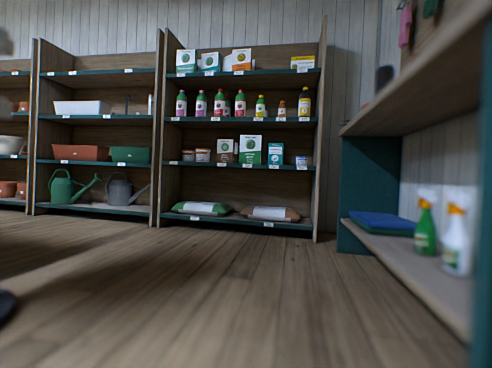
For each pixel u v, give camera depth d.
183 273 1.190
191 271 1.218
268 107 2.281
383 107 0.951
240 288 1.062
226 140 2.052
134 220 2.360
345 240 1.633
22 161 2.837
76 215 2.471
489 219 0.394
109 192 2.425
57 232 1.813
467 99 0.818
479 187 0.418
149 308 0.877
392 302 1.001
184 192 2.446
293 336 0.760
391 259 0.819
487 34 0.417
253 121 1.985
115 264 1.262
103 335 0.725
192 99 2.428
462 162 0.999
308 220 2.084
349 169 1.627
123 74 2.219
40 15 2.793
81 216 2.433
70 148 2.383
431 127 1.240
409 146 1.467
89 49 2.667
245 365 0.636
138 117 2.129
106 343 0.693
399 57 1.677
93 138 2.650
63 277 1.089
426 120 1.120
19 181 2.846
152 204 2.106
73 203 2.380
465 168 0.980
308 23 2.229
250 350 0.691
